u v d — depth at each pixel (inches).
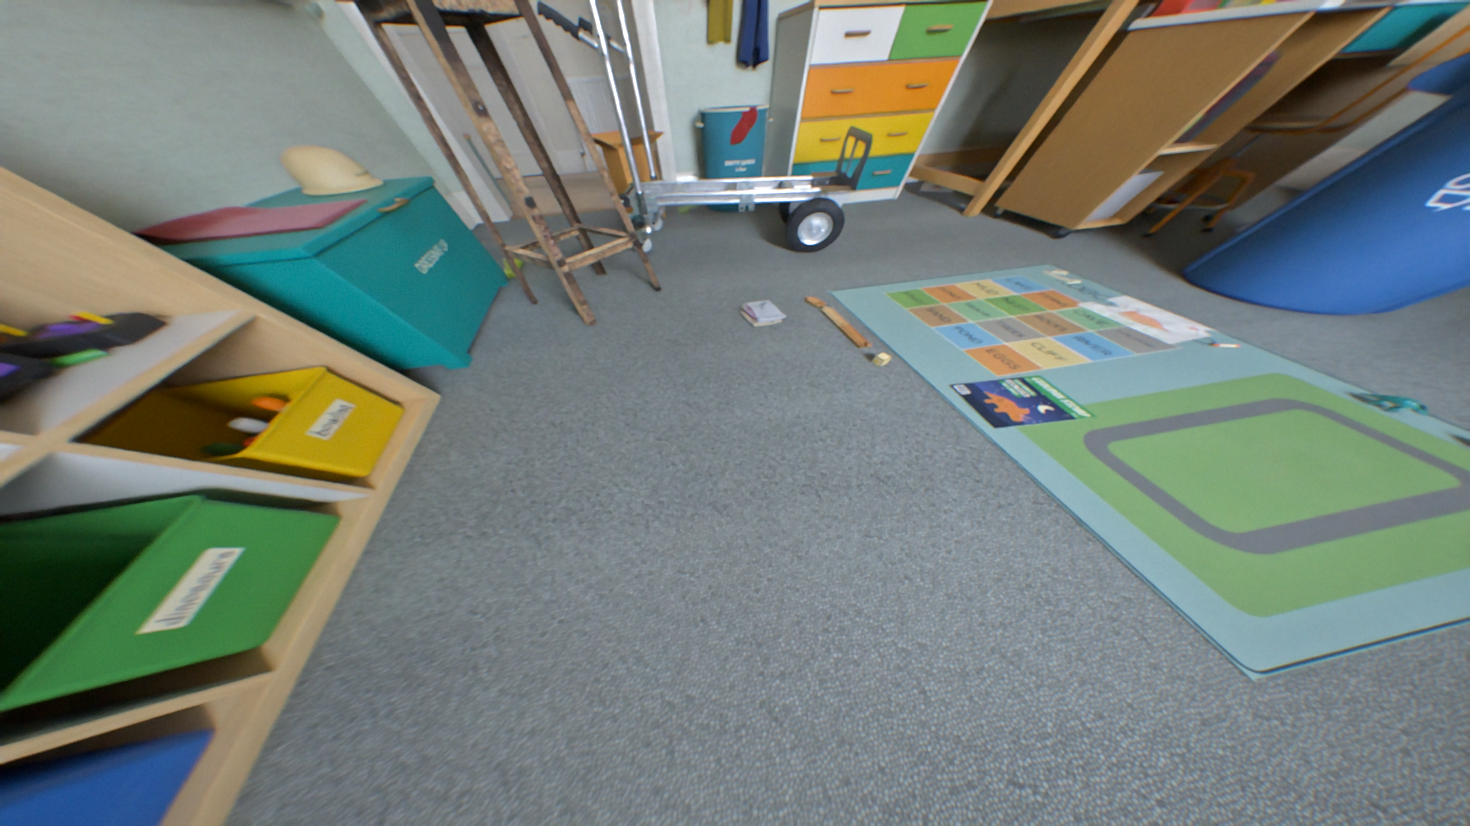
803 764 14.36
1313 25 34.49
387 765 14.91
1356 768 13.59
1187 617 17.32
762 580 19.66
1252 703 15.07
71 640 12.30
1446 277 30.12
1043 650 16.75
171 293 17.82
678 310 43.20
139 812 12.78
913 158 67.20
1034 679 15.98
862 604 18.55
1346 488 21.90
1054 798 13.39
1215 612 17.43
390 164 54.03
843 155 50.69
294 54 42.14
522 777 14.46
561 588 19.85
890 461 25.19
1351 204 30.79
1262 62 36.10
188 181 28.58
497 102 96.44
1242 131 50.99
